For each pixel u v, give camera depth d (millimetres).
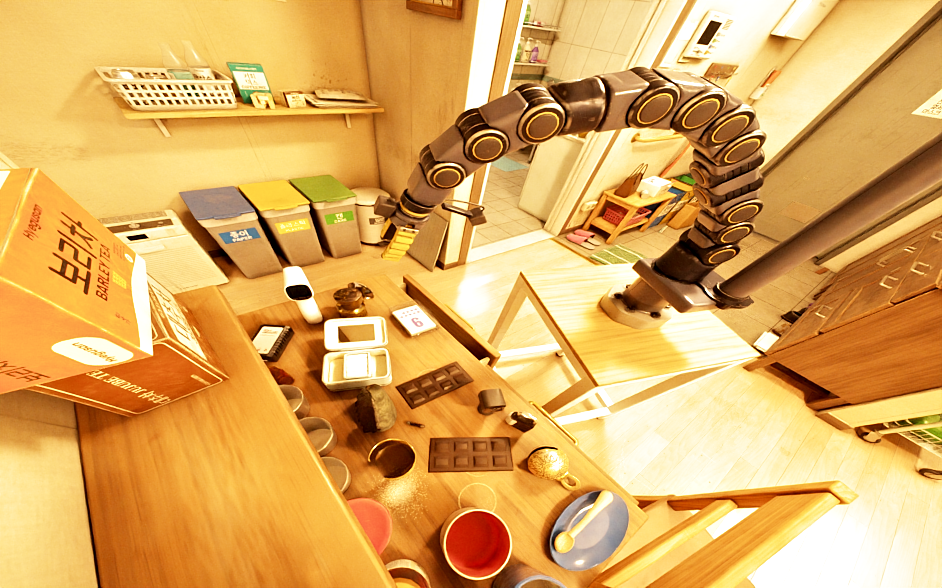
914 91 2002
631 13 2687
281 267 1795
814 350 1417
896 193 397
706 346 756
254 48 1231
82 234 152
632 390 1513
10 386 134
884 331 1215
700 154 424
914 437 1367
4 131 1071
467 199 1588
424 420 549
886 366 1265
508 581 367
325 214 1646
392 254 461
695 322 815
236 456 188
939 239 1527
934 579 1093
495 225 2490
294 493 178
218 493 174
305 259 1827
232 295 1642
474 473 496
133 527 160
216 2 1090
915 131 2075
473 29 977
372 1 1231
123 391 176
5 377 129
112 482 172
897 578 1082
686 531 583
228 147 1445
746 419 1473
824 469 1339
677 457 1299
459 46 1048
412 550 419
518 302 984
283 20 1211
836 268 2592
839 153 2359
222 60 1211
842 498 472
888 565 1107
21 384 135
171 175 1416
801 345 1443
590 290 859
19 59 976
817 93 2192
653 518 771
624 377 659
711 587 379
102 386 166
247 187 1552
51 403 186
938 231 1593
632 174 2343
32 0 910
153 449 186
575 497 489
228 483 178
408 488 470
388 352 591
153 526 161
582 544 442
